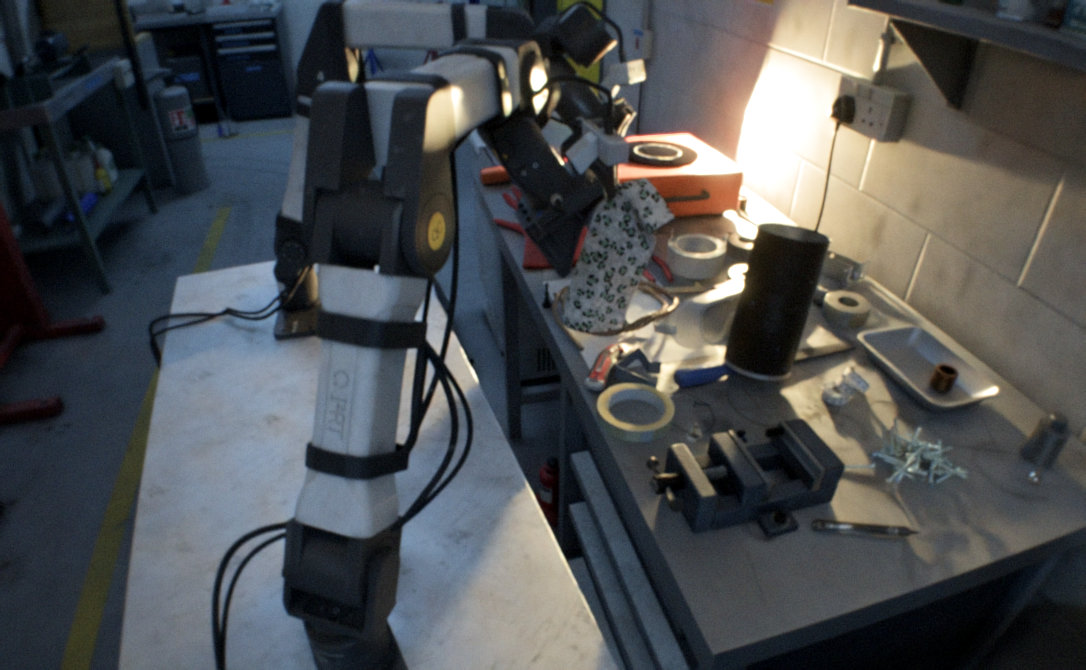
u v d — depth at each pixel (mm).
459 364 916
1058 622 928
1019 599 922
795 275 827
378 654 522
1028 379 936
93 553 1638
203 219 3461
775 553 689
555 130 2047
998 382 970
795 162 1411
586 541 1164
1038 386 920
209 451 751
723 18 1581
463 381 884
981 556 692
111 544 1668
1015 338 948
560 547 1515
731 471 709
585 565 1329
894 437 849
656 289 1153
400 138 415
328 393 455
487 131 633
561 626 588
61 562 1604
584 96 843
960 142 983
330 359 453
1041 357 908
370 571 477
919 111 1051
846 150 1246
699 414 877
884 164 1154
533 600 609
